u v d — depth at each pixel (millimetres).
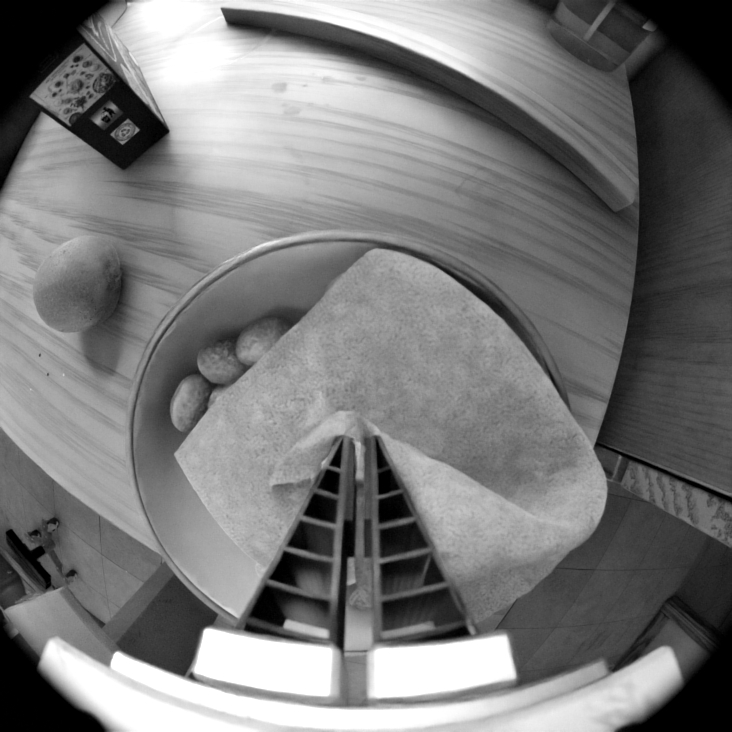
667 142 143
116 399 143
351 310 108
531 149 138
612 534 875
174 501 122
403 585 69
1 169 121
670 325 148
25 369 141
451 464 107
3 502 866
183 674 243
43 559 879
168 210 138
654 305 166
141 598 316
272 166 138
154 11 126
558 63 133
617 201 129
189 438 115
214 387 132
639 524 876
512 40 133
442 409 101
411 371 105
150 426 113
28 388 142
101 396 142
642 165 181
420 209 139
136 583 877
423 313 98
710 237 112
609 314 142
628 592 894
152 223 138
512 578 101
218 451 110
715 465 90
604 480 81
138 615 262
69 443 144
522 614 887
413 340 102
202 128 136
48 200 136
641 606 903
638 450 152
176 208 138
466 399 98
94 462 144
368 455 94
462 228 140
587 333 142
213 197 138
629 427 167
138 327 141
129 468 101
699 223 121
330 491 92
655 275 168
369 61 134
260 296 123
